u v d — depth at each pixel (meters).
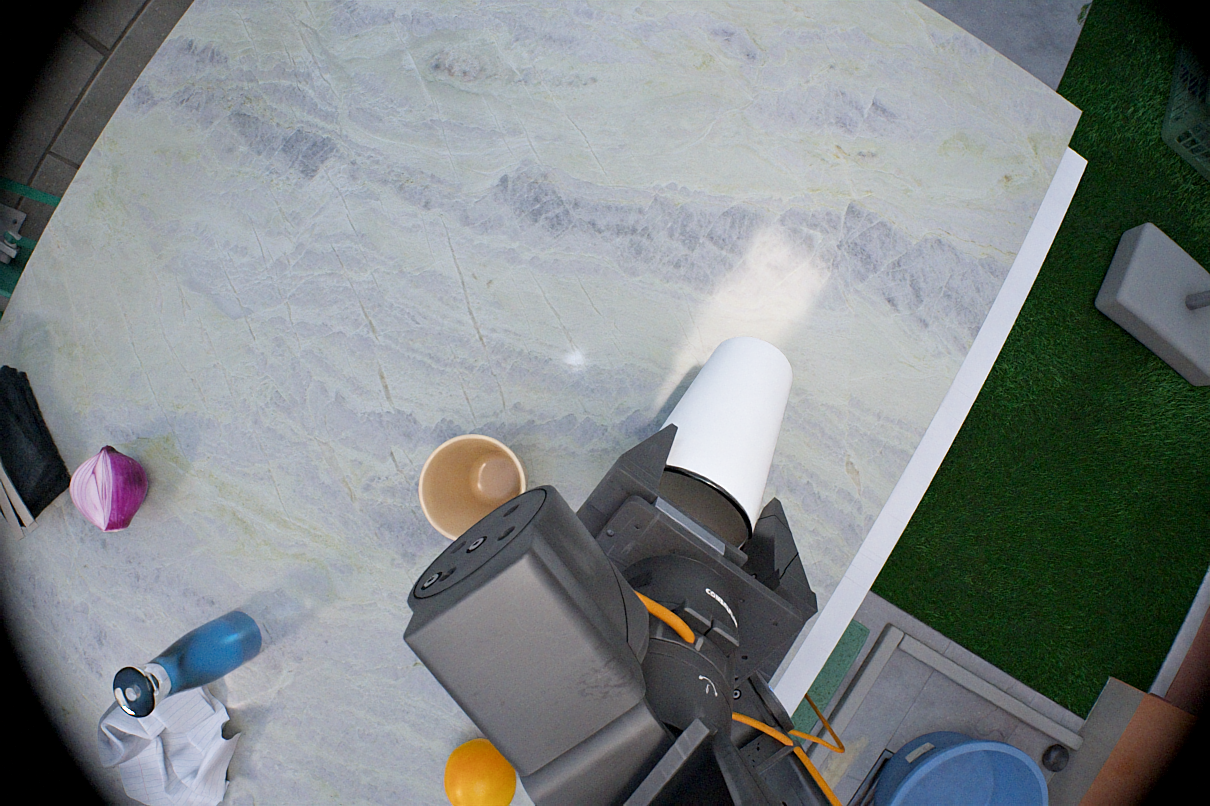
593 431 0.550
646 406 0.552
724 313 0.559
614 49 0.578
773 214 0.566
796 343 0.557
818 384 0.554
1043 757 1.335
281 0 0.583
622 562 0.275
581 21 0.580
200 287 0.559
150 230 0.563
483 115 0.572
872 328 0.558
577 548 0.182
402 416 0.551
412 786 0.525
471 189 0.567
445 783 0.477
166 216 0.564
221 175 0.568
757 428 0.382
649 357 0.555
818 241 0.564
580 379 0.554
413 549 0.542
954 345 0.557
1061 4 1.490
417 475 0.547
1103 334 1.430
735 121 0.573
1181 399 1.418
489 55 0.577
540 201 0.566
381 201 0.566
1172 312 1.313
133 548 0.540
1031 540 1.391
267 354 0.554
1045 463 1.405
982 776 1.332
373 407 0.551
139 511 0.542
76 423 0.548
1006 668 1.367
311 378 0.553
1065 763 1.300
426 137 0.571
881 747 1.343
